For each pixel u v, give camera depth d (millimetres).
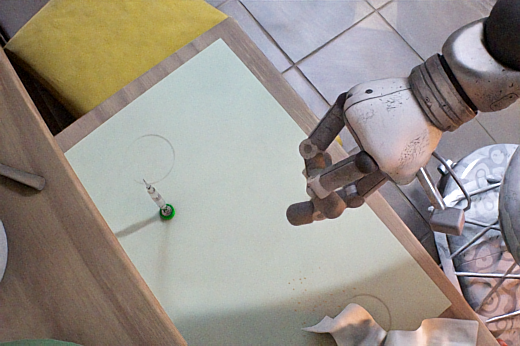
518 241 963
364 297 878
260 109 974
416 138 534
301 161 944
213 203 934
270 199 930
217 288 895
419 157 542
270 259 903
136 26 1301
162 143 968
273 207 926
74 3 1335
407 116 528
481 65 504
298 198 928
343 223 912
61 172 422
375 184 606
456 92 514
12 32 1467
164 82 1000
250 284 894
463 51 516
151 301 392
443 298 869
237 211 928
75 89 1283
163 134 972
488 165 1484
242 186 939
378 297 876
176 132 972
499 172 1470
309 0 1957
